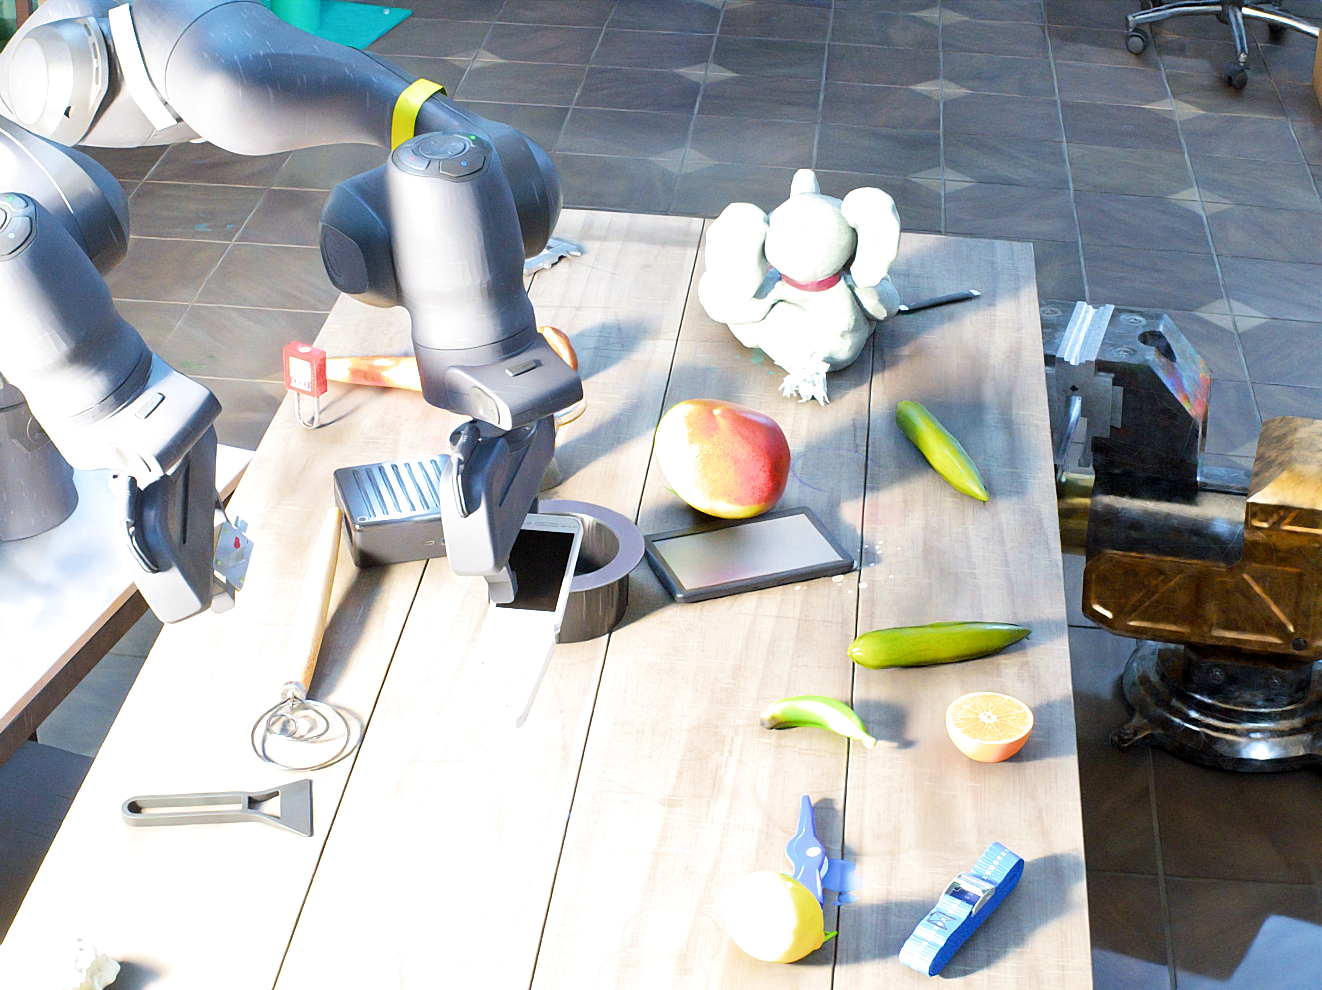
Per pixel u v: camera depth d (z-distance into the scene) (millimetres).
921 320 2510
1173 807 2979
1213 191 4872
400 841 1700
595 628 1940
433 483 2071
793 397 2341
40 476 2190
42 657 2017
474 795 1753
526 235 1609
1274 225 4722
